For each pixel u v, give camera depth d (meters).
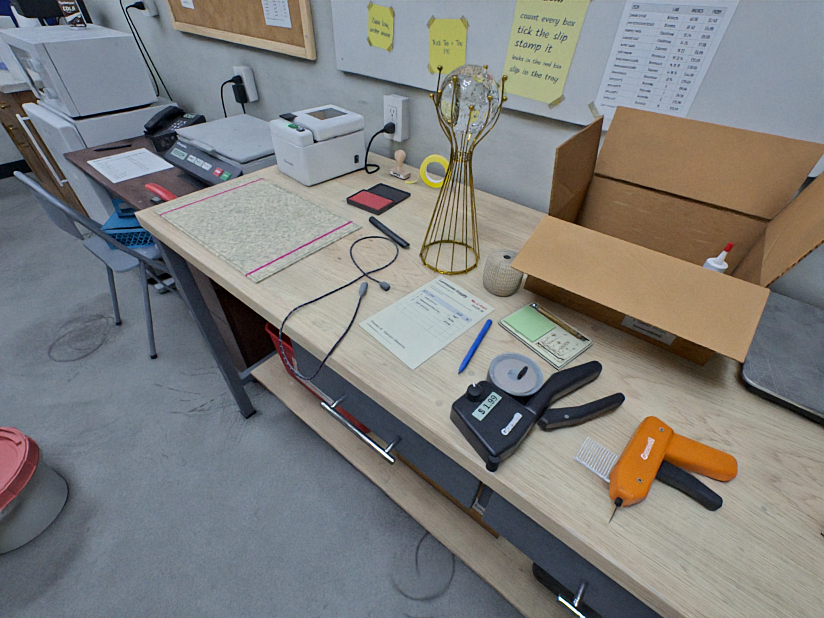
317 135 0.994
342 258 0.813
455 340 0.646
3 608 1.070
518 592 0.945
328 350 0.621
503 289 0.717
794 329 0.647
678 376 0.603
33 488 1.154
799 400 0.539
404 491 1.116
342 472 1.382
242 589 1.118
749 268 0.634
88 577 1.129
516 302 0.724
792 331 0.643
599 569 0.437
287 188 1.051
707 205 0.704
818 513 0.455
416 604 1.104
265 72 1.420
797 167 0.613
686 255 0.765
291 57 1.296
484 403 0.511
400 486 1.127
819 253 0.705
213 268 0.774
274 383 1.385
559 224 0.624
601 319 0.685
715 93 0.668
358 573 1.156
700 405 0.564
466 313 0.695
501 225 0.936
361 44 1.073
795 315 0.674
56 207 1.264
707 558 0.416
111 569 1.145
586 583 0.478
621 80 0.742
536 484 0.470
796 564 0.415
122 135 1.720
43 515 1.197
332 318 0.677
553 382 0.547
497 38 0.844
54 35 1.528
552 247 0.604
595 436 0.521
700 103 0.688
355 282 0.754
